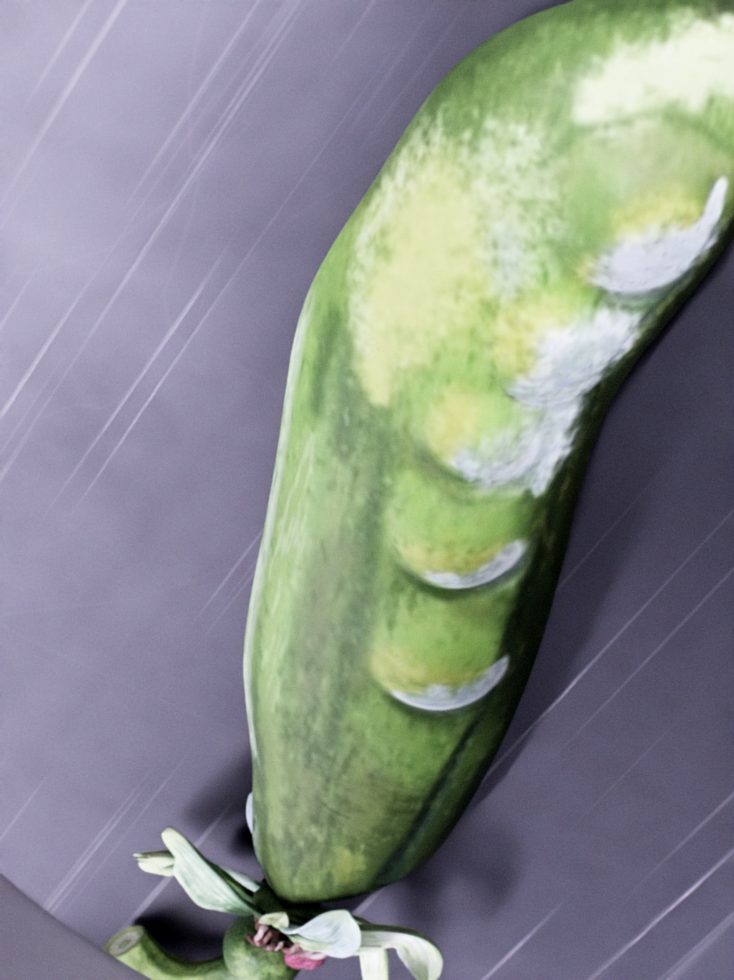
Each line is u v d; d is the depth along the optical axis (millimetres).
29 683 174
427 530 144
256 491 160
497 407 139
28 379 158
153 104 145
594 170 129
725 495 153
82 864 183
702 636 160
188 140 146
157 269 151
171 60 143
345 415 143
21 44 144
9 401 159
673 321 147
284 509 151
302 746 160
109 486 162
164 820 179
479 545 144
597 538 157
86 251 152
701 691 163
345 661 153
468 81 132
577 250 131
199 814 178
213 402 156
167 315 153
